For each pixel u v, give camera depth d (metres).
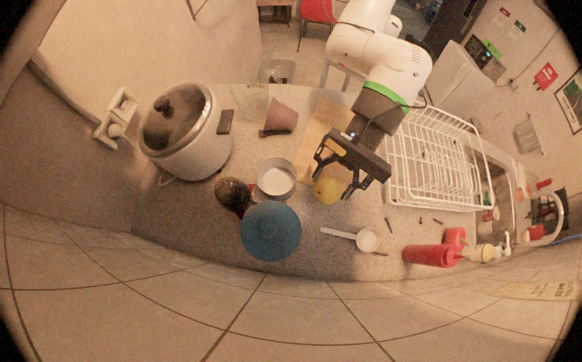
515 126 0.715
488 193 0.530
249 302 0.212
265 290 0.279
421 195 0.463
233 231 0.447
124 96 0.318
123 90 0.307
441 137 0.524
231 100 0.571
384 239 0.432
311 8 1.306
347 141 0.262
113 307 0.083
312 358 0.100
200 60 0.685
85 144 0.251
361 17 0.229
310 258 0.425
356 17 0.233
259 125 0.536
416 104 1.691
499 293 0.122
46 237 0.086
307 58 1.893
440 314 0.145
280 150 0.509
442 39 1.422
